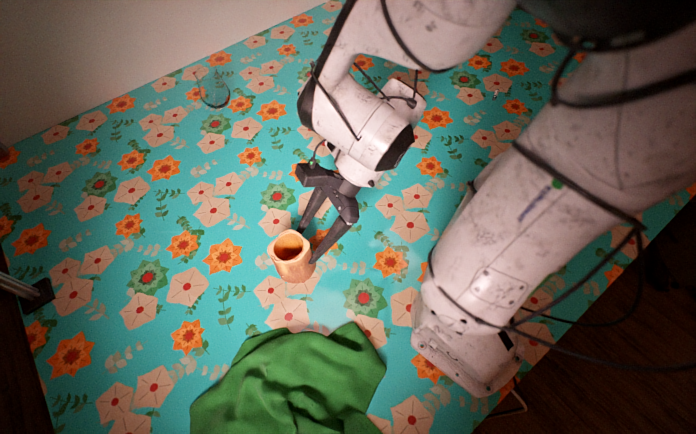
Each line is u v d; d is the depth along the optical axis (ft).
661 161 0.693
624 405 4.151
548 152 0.863
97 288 2.577
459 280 1.171
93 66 3.393
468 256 1.162
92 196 3.026
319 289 2.497
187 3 3.542
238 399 2.068
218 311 2.446
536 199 0.942
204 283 2.560
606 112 0.711
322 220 2.797
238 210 2.883
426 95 3.507
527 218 0.994
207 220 2.845
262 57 3.956
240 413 1.970
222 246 2.714
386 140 1.632
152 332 2.390
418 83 3.607
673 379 4.270
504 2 0.894
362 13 1.133
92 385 2.231
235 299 2.486
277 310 2.431
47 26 2.999
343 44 1.287
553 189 0.887
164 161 3.200
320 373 2.151
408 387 2.145
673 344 4.475
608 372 4.341
